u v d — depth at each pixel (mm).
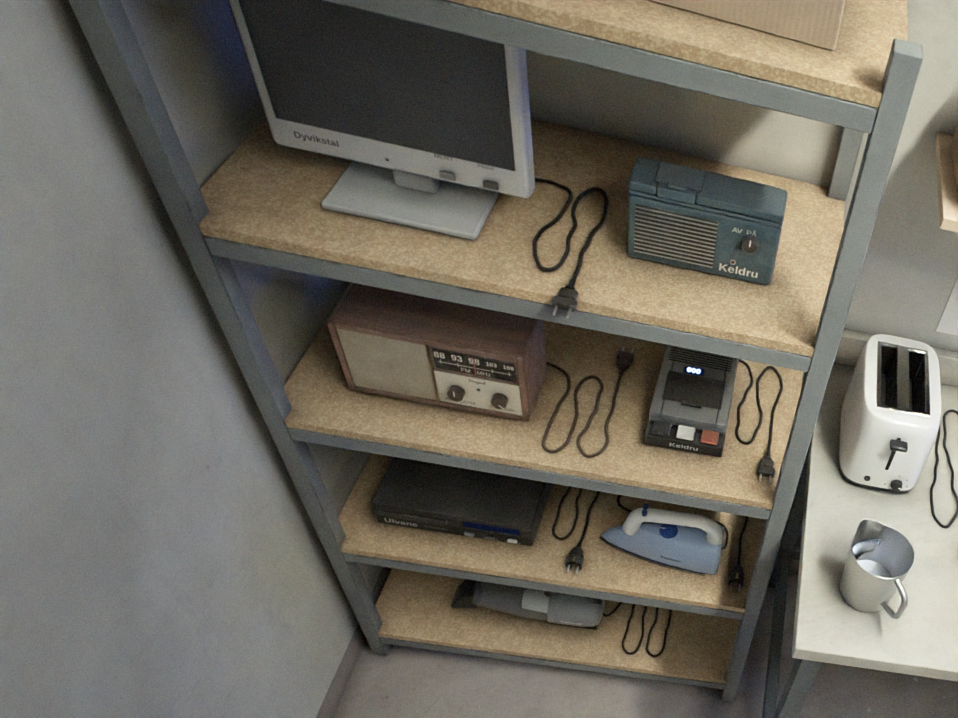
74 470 1094
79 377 1076
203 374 1327
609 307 1241
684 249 1296
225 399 1396
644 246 1295
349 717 2059
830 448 1720
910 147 1501
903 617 1515
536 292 1225
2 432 975
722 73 963
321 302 1657
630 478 1561
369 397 1537
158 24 1108
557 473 1554
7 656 1037
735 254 1301
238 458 1463
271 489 1589
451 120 1158
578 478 1559
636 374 1720
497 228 1288
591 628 2203
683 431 1592
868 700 2404
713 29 976
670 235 1276
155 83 1120
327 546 1773
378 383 1512
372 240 1212
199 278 1226
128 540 1219
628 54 950
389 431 1503
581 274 1269
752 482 1621
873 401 1554
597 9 942
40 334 1005
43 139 963
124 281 1125
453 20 929
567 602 2129
